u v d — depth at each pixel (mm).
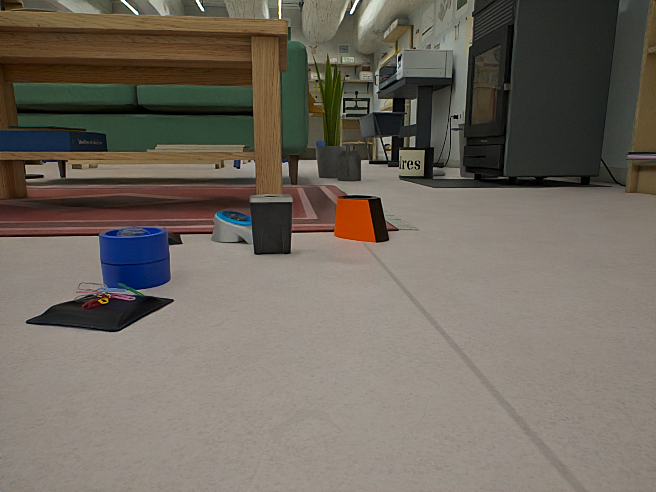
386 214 1080
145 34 1001
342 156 2307
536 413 265
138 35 1002
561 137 1978
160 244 509
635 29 2048
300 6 7289
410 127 4788
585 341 366
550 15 1872
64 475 214
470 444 237
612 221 998
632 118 2075
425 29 5028
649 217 1060
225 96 1892
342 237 793
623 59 2123
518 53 1889
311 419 259
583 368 320
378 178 2568
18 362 328
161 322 405
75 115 1879
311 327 394
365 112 8052
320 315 423
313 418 260
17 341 364
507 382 301
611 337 374
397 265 609
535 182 2214
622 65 2130
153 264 503
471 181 2279
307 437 242
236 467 219
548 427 252
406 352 345
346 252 686
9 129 1109
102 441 239
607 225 943
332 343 361
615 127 2182
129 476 213
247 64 1344
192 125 1929
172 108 1906
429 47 4906
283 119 1951
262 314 425
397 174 3019
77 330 386
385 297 475
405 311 434
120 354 341
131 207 1186
